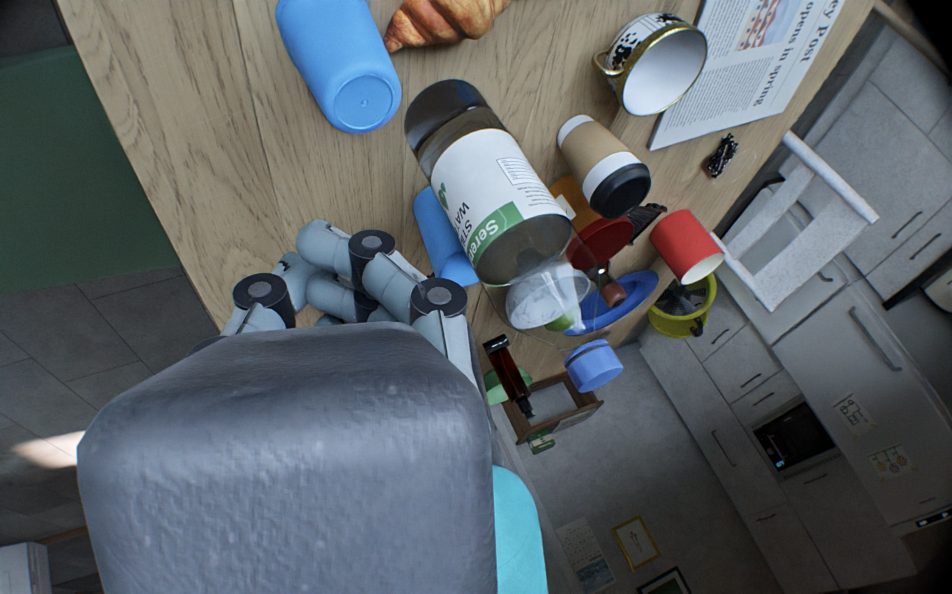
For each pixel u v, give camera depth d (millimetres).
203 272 489
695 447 3589
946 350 1973
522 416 3269
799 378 2463
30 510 2397
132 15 275
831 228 1026
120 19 274
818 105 2038
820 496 2580
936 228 1723
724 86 538
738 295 2716
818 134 2154
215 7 293
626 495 3352
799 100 633
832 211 1012
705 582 3084
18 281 725
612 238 559
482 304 783
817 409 2398
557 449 3477
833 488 2487
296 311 155
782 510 2872
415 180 498
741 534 3272
